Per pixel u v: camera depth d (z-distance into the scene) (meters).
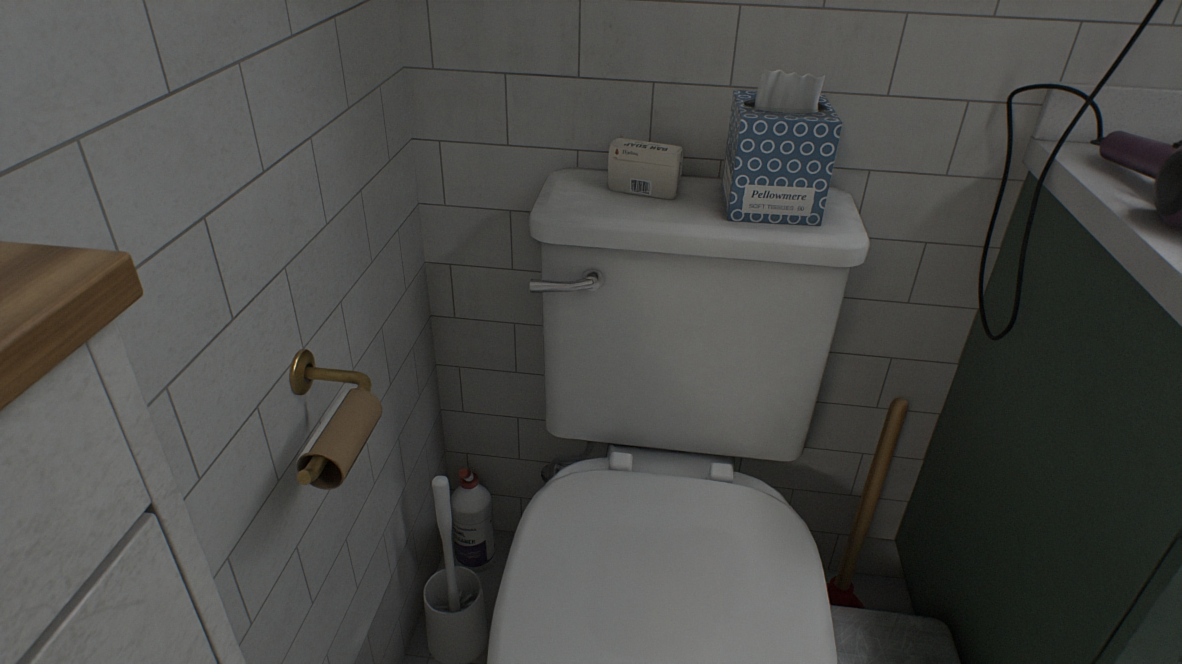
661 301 0.958
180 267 0.594
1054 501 0.854
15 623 0.283
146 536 0.351
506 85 1.021
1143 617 0.689
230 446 0.688
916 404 1.216
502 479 1.432
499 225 1.138
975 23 0.906
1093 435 0.790
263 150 0.698
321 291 0.842
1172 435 0.670
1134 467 0.719
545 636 0.799
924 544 1.235
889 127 0.985
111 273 0.300
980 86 0.944
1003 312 1.026
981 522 1.034
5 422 0.271
